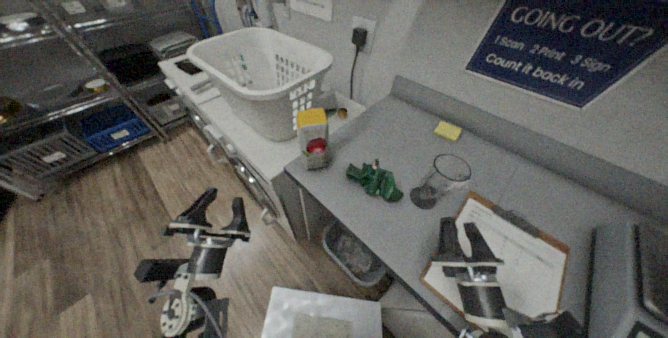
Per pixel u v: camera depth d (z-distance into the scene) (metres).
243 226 0.393
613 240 0.409
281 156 0.701
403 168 0.591
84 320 1.087
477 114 0.641
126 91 1.505
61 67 1.499
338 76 1.025
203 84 0.950
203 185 1.628
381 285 1.183
